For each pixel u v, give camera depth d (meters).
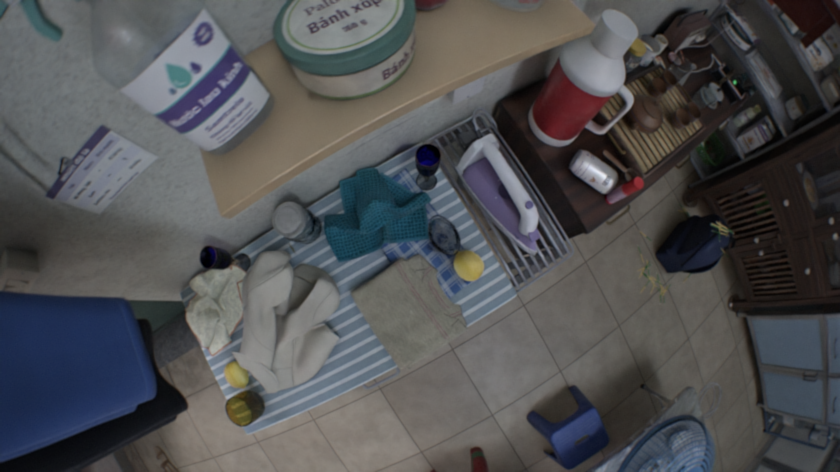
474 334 1.484
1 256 0.209
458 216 0.751
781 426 1.102
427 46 0.302
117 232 0.413
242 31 0.283
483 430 1.394
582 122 0.644
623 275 1.496
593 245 1.532
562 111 0.630
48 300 0.154
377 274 0.735
